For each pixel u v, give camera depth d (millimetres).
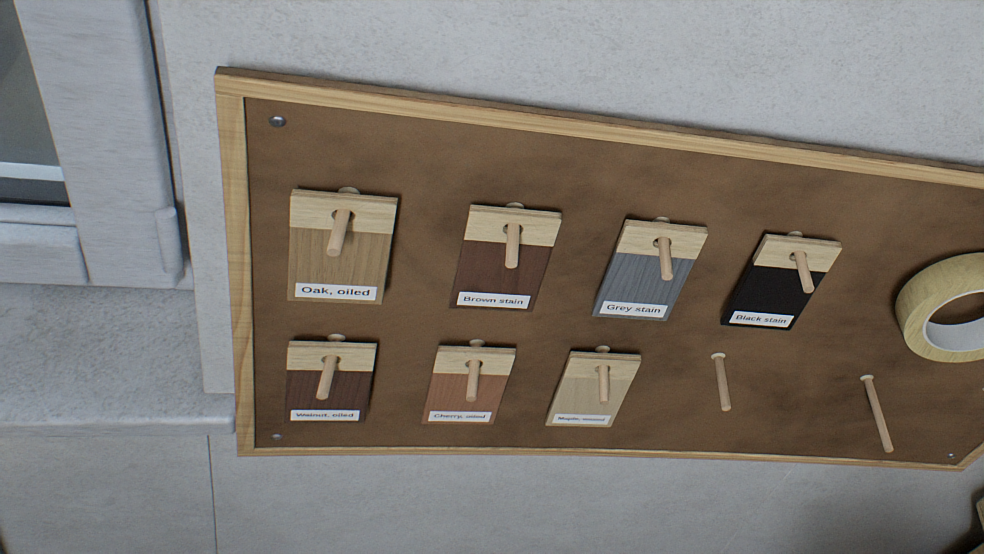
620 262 660
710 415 905
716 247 692
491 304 677
